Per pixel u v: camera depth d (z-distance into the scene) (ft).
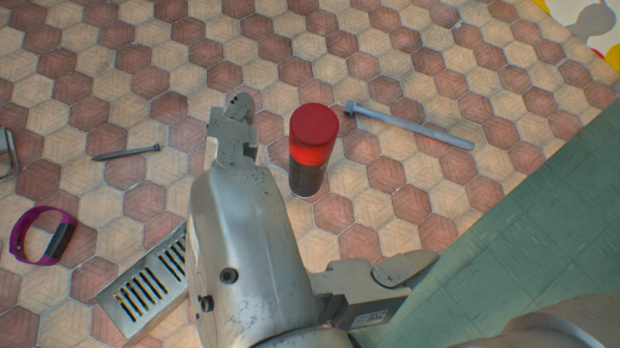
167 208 1.301
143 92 1.470
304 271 0.433
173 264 1.119
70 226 1.221
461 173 1.432
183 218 1.291
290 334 0.360
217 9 1.657
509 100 1.579
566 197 4.224
